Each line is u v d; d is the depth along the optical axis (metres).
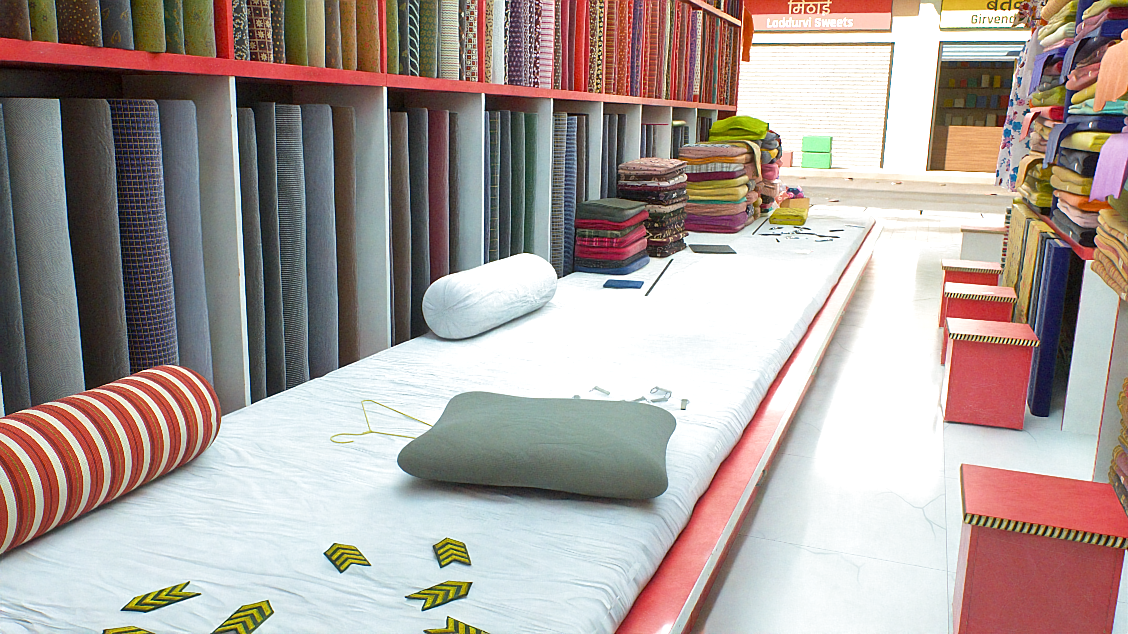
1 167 1.595
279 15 2.212
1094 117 2.978
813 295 3.707
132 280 1.904
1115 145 2.144
